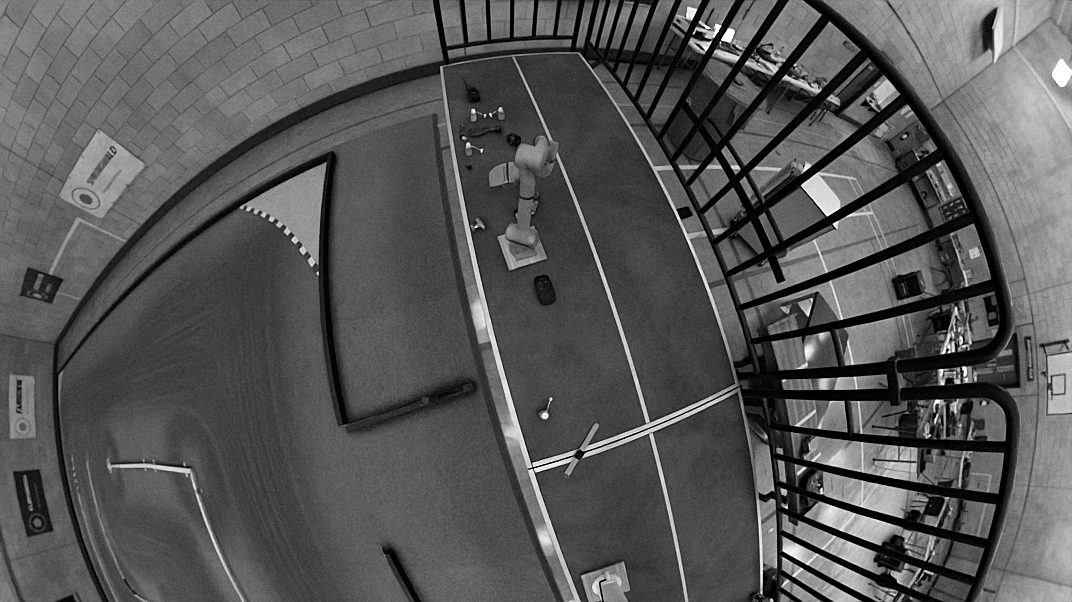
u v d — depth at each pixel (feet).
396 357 5.626
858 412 6.654
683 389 3.473
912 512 5.798
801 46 1.184
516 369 3.317
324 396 5.226
